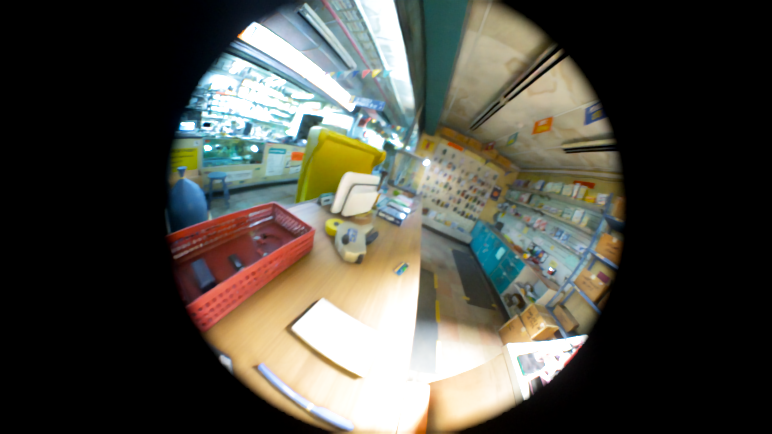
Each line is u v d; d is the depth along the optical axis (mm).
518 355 184
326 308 191
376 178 649
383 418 56
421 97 1493
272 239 273
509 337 850
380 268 363
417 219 879
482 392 160
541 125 906
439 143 3178
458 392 221
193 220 316
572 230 1060
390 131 5078
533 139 1462
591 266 591
